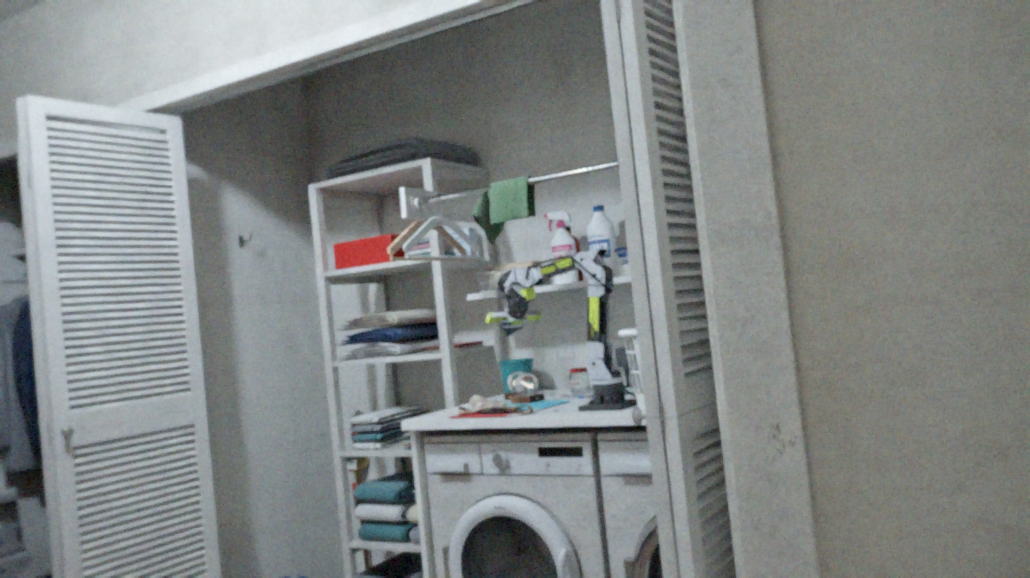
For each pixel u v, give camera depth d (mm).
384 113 3620
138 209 2812
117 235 2732
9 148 3365
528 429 2631
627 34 1563
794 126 1151
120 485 2653
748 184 1170
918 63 1073
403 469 3575
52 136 2653
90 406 2609
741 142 1174
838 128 1123
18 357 3670
